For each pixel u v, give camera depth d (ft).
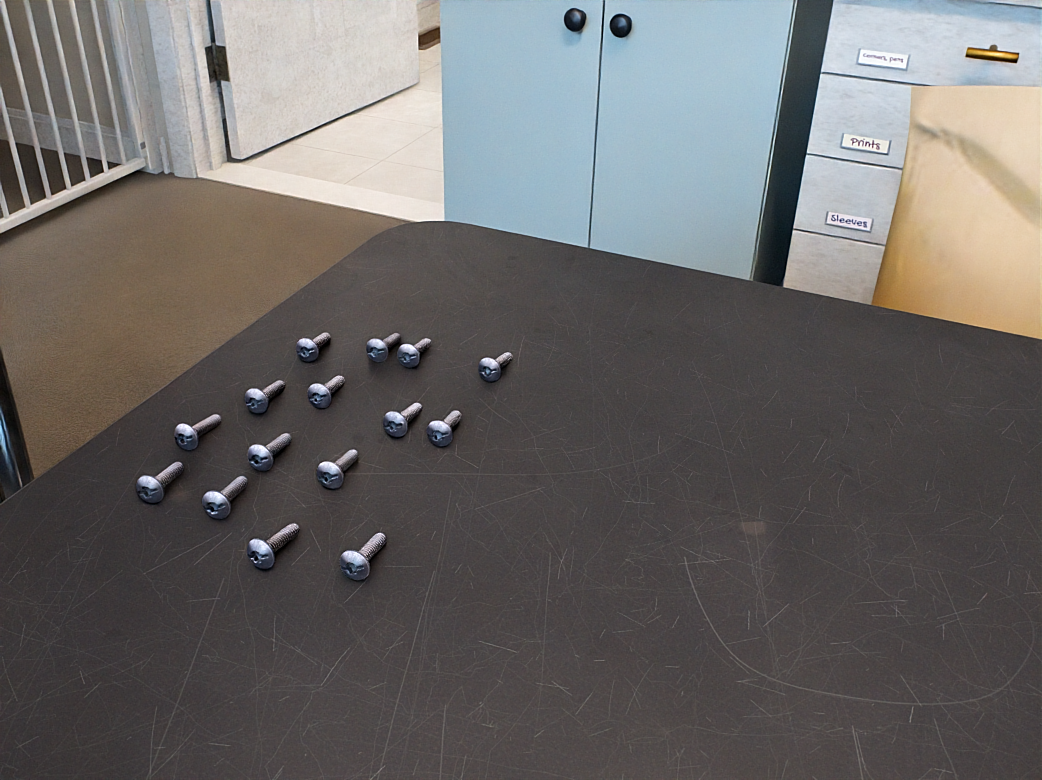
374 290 1.688
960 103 3.371
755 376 1.485
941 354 1.547
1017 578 1.138
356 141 9.433
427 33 12.756
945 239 3.513
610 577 1.127
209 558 1.141
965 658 1.038
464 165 5.841
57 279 7.008
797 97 5.434
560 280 1.731
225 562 1.136
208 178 8.571
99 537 1.167
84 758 0.919
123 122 8.651
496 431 1.357
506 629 1.059
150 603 1.081
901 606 1.098
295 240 7.606
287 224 7.846
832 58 4.221
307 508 1.217
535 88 5.430
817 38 5.583
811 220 4.593
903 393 1.454
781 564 1.150
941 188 3.497
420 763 0.921
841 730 0.960
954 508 1.239
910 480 1.284
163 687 0.988
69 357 6.157
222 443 1.323
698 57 5.000
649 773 0.916
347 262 1.774
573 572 1.133
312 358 1.487
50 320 6.530
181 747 0.930
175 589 1.099
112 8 7.810
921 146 3.488
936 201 3.511
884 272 3.735
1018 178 3.363
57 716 0.957
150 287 6.934
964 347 1.566
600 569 1.138
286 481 1.259
